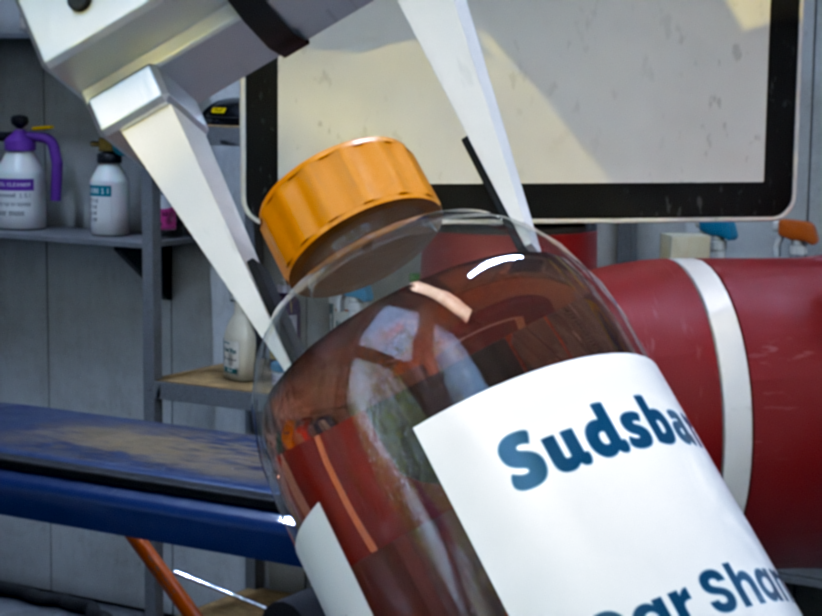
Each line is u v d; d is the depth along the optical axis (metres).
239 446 2.426
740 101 0.861
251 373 4.091
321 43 0.822
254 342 4.089
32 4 0.467
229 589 4.570
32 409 2.678
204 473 2.268
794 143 0.869
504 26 0.836
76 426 2.556
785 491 0.762
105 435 2.491
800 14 0.861
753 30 0.858
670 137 0.857
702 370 0.753
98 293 4.695
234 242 0.450
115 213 4.450
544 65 0.842
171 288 4.566
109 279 4.672
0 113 4.806
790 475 0.760
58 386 4.797
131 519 2.243
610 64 0.848
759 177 0.867
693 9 0.852
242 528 2.158
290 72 0.821
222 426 4.531
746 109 0.862
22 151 4.593
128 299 4.646
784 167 0.869
